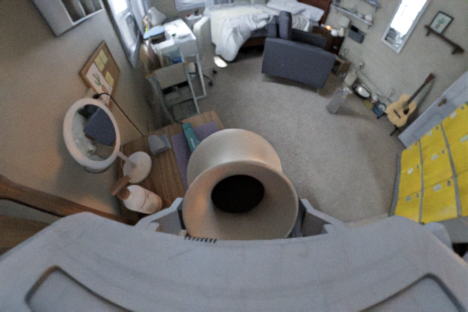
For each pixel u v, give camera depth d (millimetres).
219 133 141
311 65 1528
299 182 1302
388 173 1295
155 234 55
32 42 124
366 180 1275
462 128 431
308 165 1383
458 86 492
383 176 1282
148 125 1145
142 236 51
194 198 78
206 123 597
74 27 287
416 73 1034
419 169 892
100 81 510
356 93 1930
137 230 55
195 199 78
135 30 1222
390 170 1311
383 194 1179
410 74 1132
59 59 240
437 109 819
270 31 1441
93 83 450
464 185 327
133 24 1156
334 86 2028
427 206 606
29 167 136
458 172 405
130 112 849
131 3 936
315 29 2067
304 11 2015
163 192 463
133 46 1103
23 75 120
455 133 502
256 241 55
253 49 2451
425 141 910
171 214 84
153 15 851
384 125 1664
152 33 1119
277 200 88
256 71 2135
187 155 527
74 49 313
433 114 894
